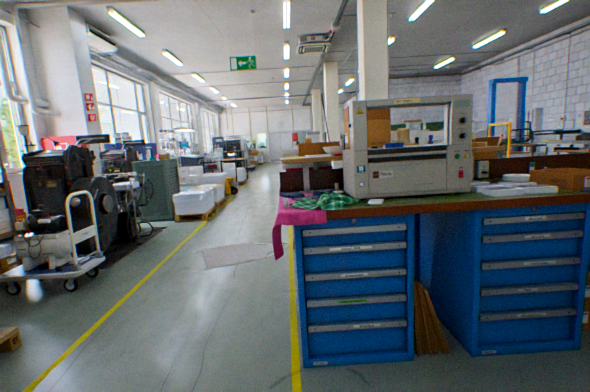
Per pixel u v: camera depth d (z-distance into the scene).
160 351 2.024
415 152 1.771
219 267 3.404
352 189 1.866
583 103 9.287
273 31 8.617
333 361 1.787
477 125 14.486
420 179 1.795
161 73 12.387
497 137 2.693
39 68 6.628
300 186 2.340
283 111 24.381
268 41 9.410
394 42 10.282
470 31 9.657
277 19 7.817
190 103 17.514
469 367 1.717
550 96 10.421
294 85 16.622
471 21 8.804
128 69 10.112
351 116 1.762
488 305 1.778
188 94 16.000
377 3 6.207
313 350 1.805
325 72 12.209
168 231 5.103
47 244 3.004
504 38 10.603
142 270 3.458
